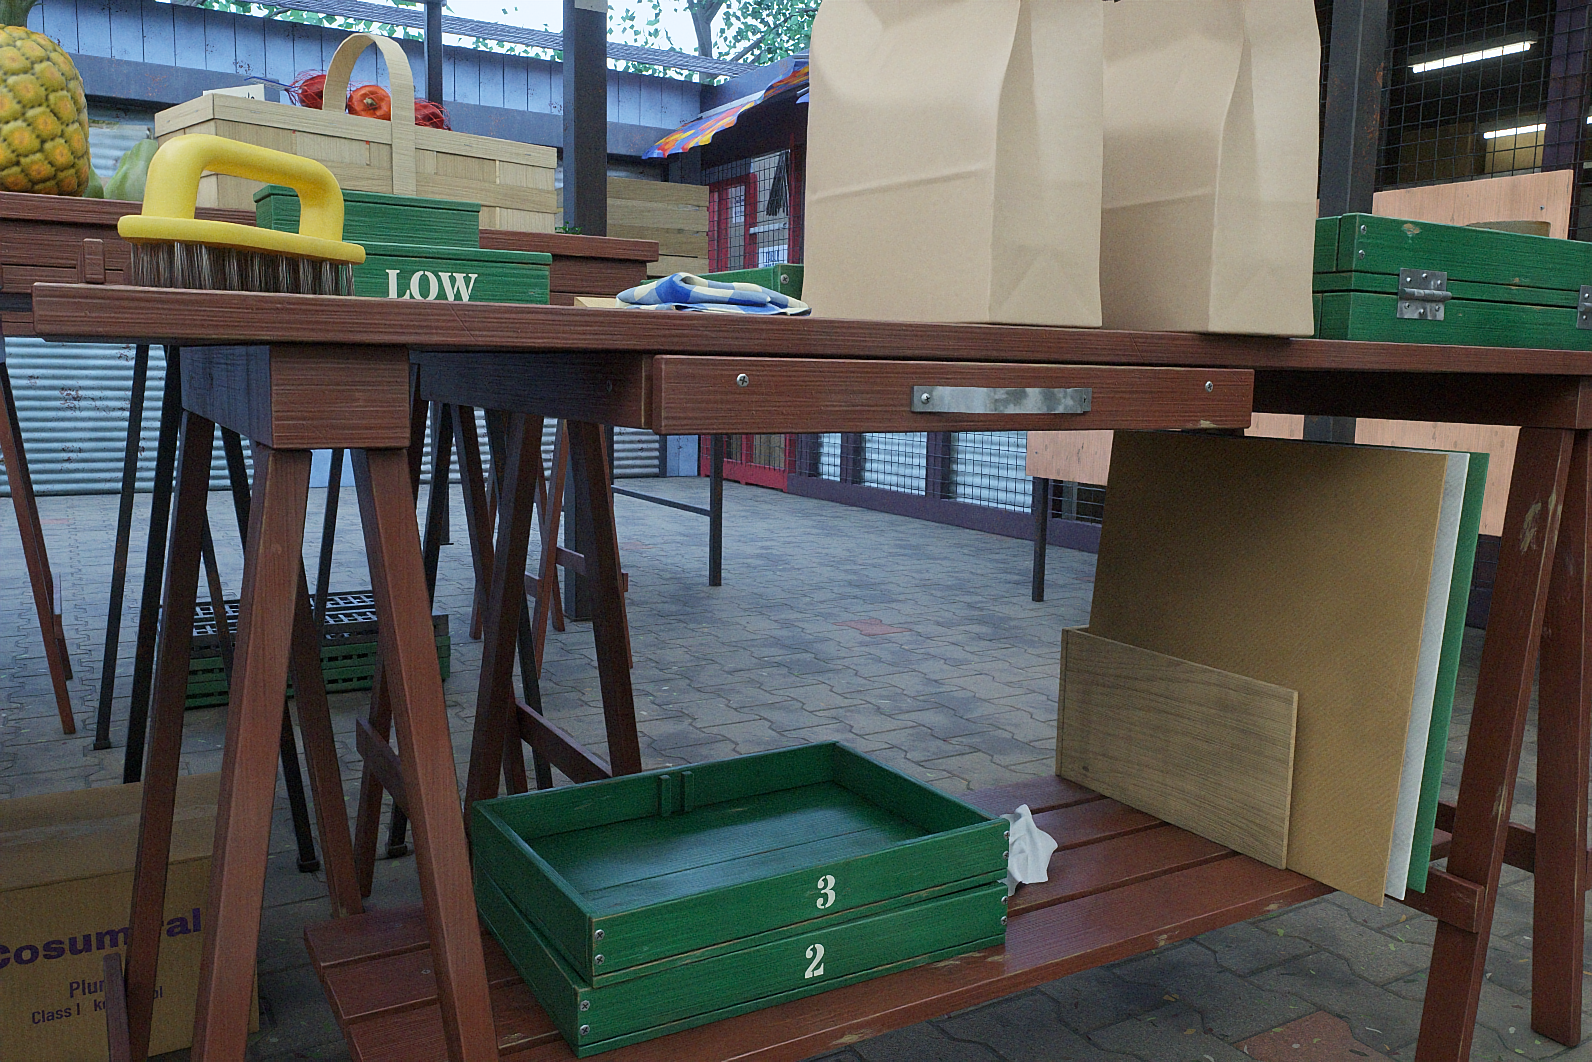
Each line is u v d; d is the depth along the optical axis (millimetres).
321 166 729
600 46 3522
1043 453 4050
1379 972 1611
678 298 804
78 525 5483
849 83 970
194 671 2681
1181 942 1686
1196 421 931
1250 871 1274
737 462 8012
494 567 1358
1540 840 1423
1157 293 982
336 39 7026
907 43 947
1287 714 1261
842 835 1183
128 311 578
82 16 6394
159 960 1351
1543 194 2659
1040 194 863
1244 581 1348
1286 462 1311
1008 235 844
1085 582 4544
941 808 1172
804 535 5646
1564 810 1393
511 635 1334
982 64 849
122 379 6658
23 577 4206
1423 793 1232
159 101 6443
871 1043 1417
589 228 3568
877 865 1027
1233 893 1219
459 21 8048
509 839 1041
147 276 634
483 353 991
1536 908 1442
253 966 667
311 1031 1419
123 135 6521
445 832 712
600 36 3518
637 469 8259
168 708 1050
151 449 6765
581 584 3684
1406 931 1732
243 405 721
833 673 3121
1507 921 1775
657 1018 933
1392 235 1090
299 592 1093
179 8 6612
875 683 3031
